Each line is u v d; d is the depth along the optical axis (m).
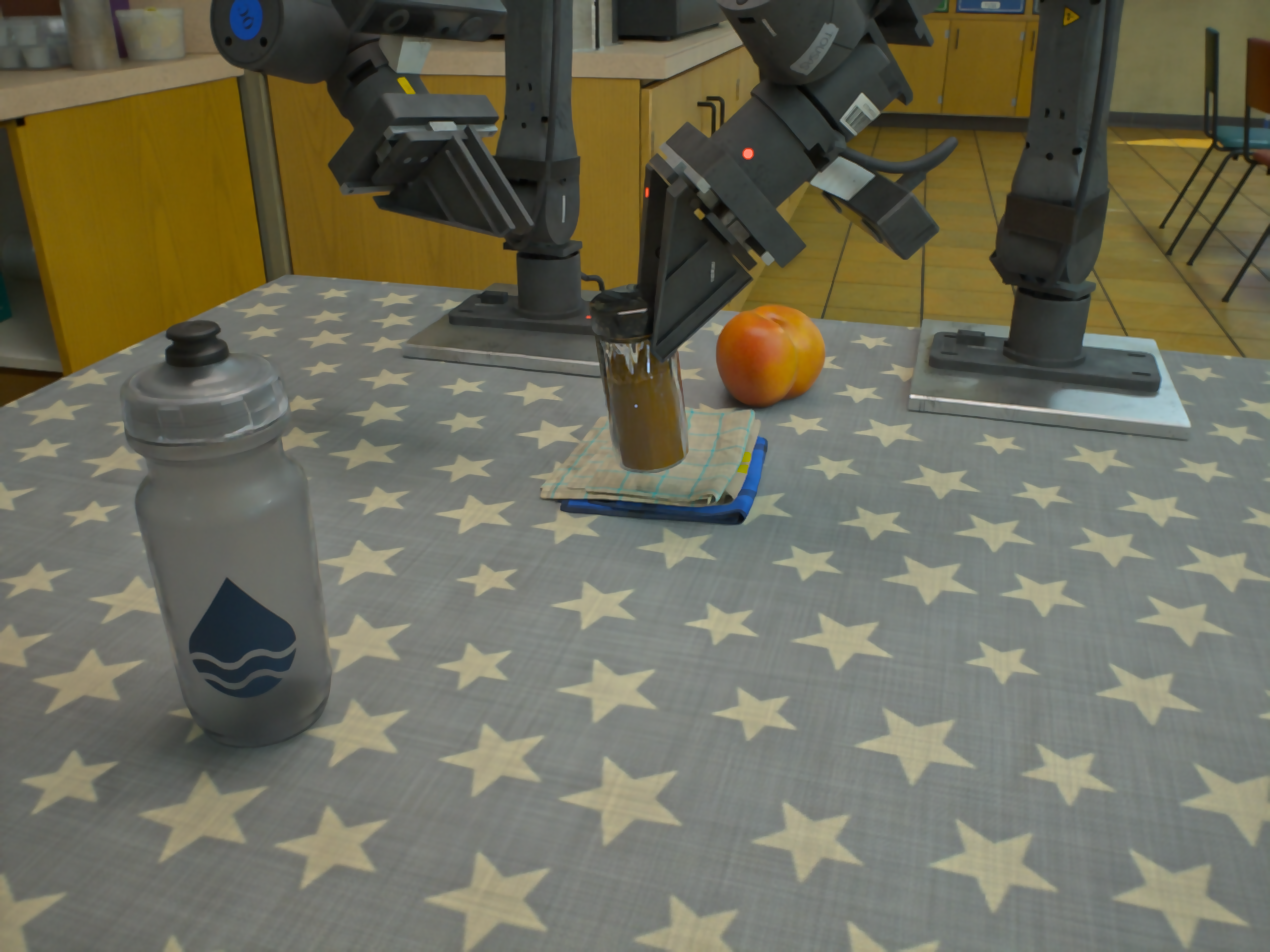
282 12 0.624
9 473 0.771
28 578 0.639
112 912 0.412
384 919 0.411
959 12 7.302
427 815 0.461
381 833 0.452
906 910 0.413
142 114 1.655
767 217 0.580
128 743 0.503
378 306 1.136
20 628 0.590
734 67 2.538
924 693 0.537
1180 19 6.997
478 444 0.813
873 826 0.454
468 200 0.688
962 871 0.431
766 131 0.586
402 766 0.490
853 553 0.663
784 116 0.581
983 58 6.869
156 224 1.717
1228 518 0.701
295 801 0.469
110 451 0.805
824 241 4.329
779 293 3.663
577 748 0.501
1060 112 0.798
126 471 0.773
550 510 0.716
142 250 1.692
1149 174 5.714
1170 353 0.995
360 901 0.419
